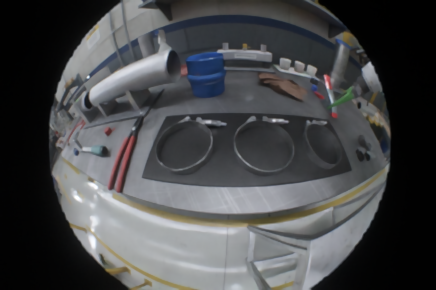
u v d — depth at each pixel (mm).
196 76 286
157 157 201
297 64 442
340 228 105
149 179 196
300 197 157
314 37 349
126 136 276
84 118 331
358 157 167
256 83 391
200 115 287
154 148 236
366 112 335
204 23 421
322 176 166
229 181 185
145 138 263
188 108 318
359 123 250
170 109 325
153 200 173
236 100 325
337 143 189
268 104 309
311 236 144
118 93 275
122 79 237
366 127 233
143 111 320
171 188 187
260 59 435
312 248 106
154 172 201
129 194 177
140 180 196
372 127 718
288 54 523
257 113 279
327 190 151
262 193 173
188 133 254
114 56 474
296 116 268
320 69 525
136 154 235
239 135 241
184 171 189
